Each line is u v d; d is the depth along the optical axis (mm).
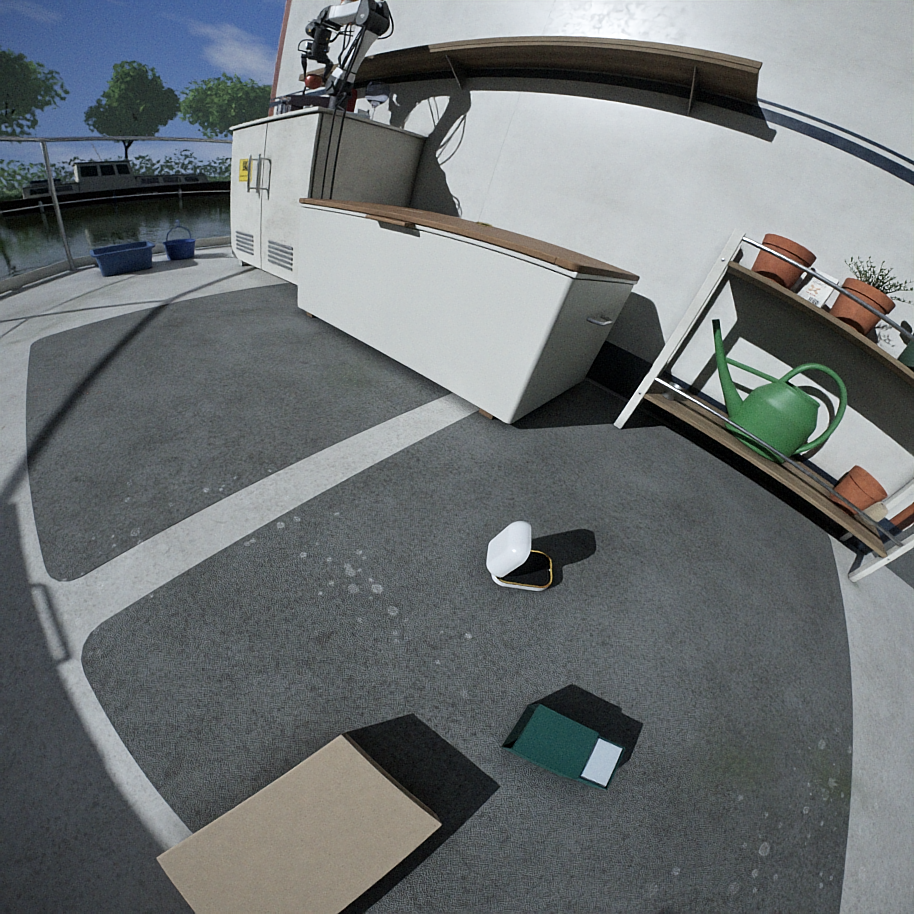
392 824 191
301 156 743
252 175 907
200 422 544
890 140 319
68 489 347
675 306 870
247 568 386
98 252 960
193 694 249
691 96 479
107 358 592
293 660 321
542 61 571
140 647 258
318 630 359
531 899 166
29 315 623
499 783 270
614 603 498
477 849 207
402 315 764
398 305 754
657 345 962
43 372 484
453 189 1013
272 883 119
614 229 838
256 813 163
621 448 852
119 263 981
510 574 481
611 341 1039
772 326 741
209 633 307
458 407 799
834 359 678
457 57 621
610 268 651
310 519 474
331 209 698
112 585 292
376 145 834
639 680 403
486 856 201
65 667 198
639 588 532
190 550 372
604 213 825
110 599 279
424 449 658
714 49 389
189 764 193
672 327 907
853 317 507
